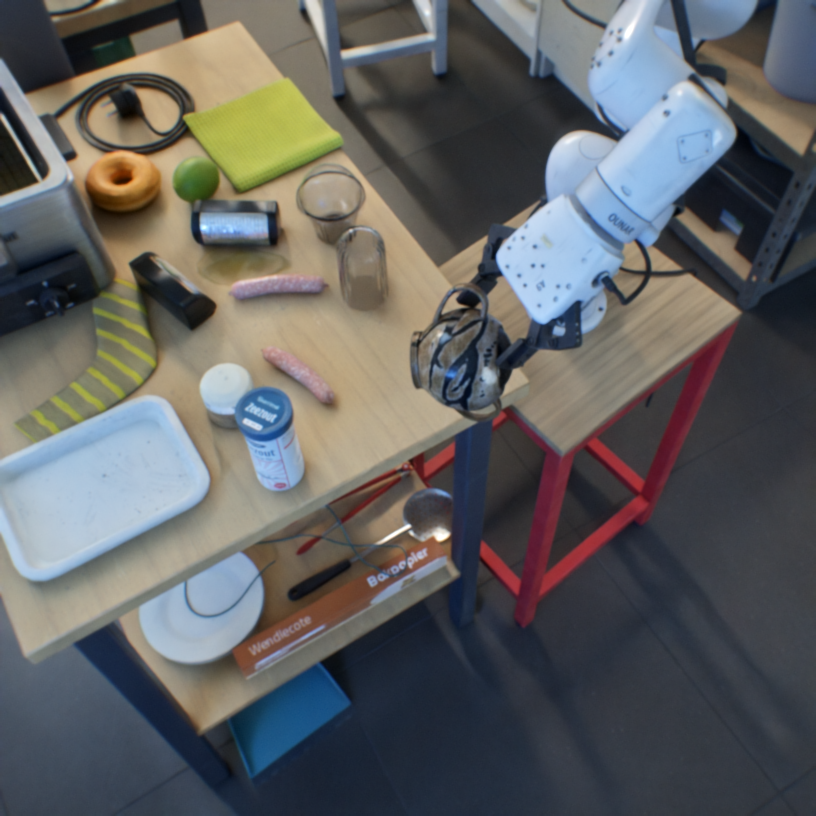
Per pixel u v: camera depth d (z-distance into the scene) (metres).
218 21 3.022
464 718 1.829
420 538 1.703
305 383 1.157
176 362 1.194
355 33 2.989
